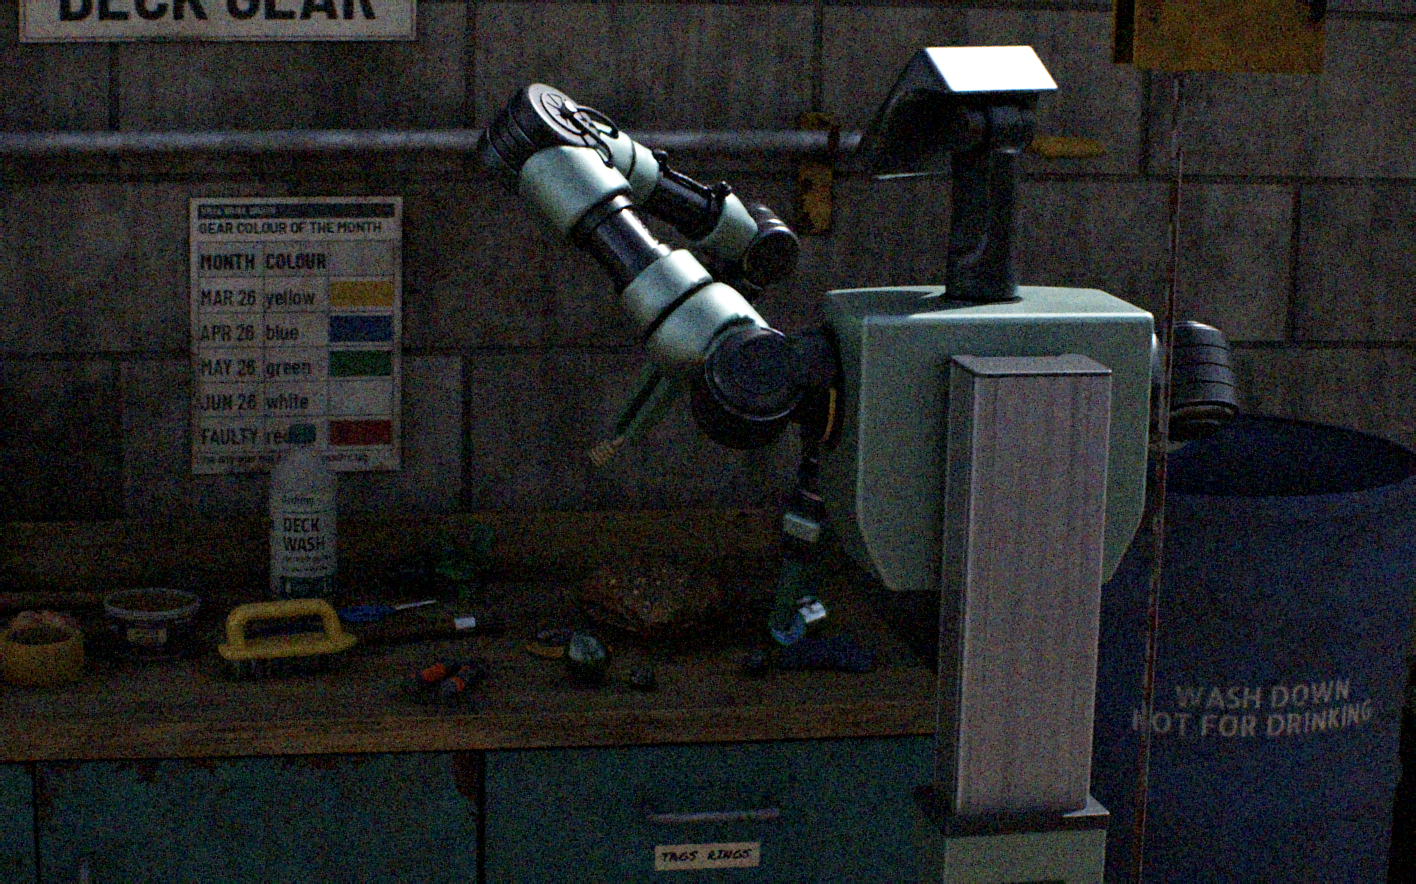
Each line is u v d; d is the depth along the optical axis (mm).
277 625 3585
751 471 3962
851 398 2835
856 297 2895
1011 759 2797
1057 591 2772
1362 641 3554
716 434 2901
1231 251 4031
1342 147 4032
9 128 3678
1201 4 1511
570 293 3865
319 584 3690
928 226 3940
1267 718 3513
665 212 3075
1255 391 4080
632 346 3900
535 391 3882
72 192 3711
